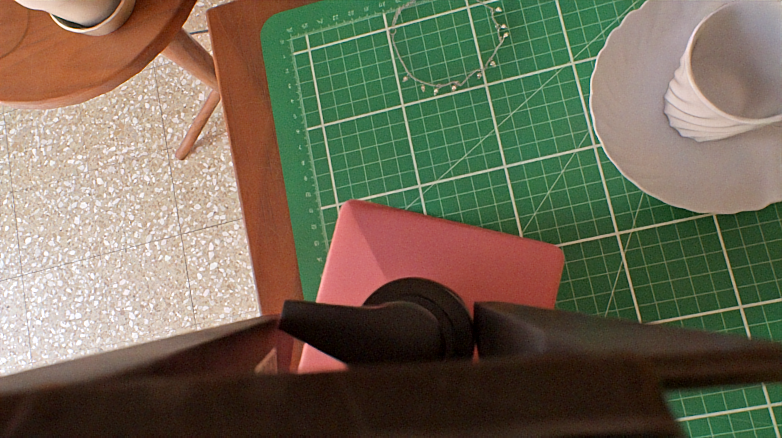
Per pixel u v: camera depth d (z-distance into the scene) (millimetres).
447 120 312
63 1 531
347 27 329
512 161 303
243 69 339
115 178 1214
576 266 291
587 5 307
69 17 571
